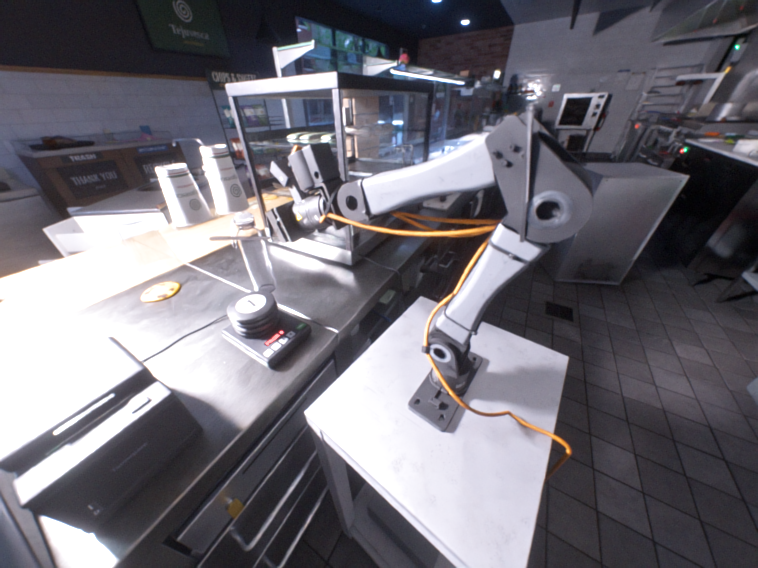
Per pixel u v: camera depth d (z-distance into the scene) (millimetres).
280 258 906
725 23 3899
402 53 6568
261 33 3064
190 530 421
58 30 2185
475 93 3549
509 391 487
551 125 6609
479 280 331
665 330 1689
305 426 659
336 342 609
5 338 617
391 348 581
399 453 406
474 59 6746
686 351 1545
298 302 698
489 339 595
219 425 431
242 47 3425
